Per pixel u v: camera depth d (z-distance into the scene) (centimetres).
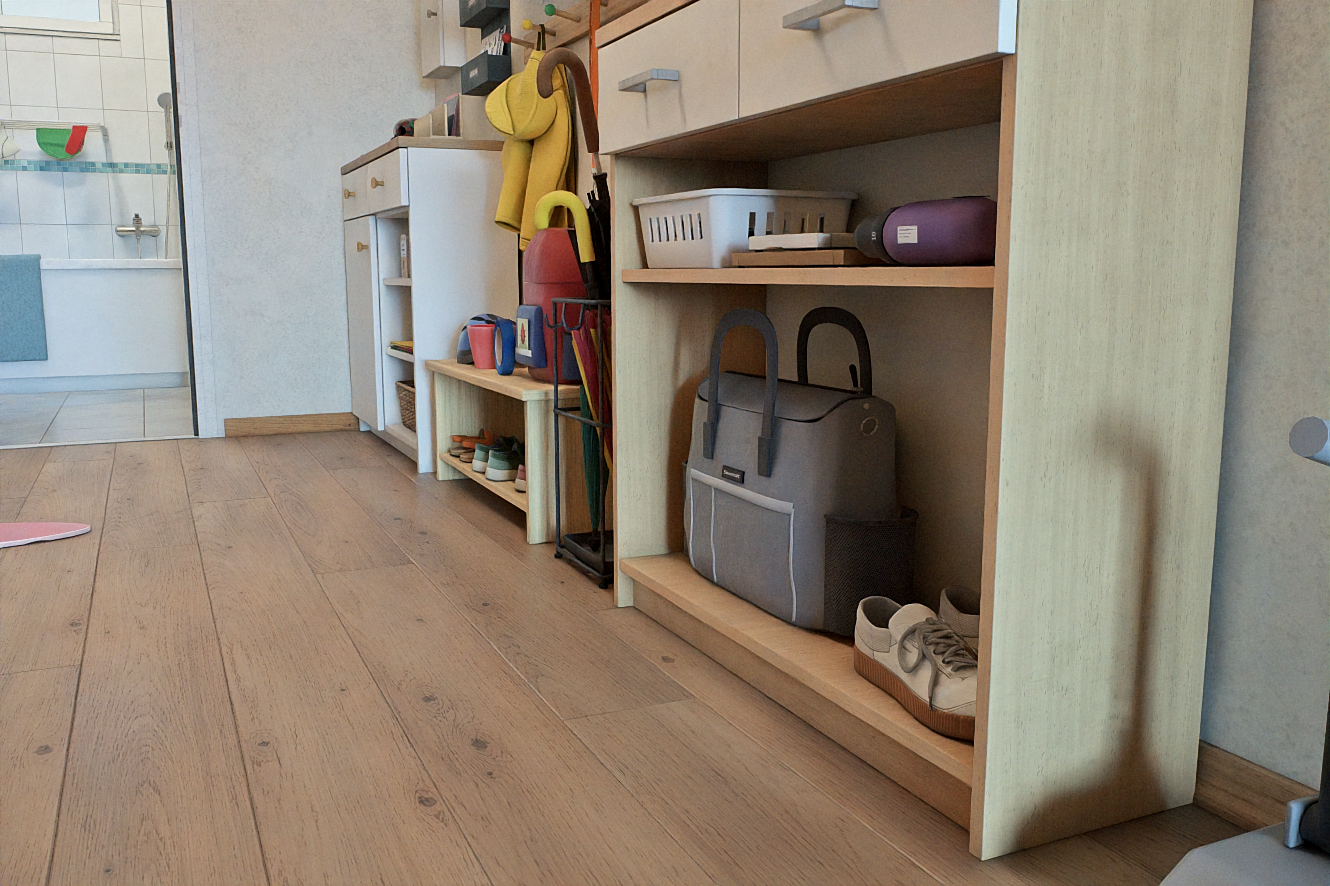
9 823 106.4
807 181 165.3
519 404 288.6
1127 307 97.2
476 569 198.2
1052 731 100.7
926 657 112.2
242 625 166.8
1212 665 109.2
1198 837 103.3
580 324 185.2
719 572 155.8
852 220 155.5
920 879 96.5
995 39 88.4
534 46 272.4
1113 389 97.9
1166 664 105.6
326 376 370.7
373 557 206.6
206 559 205.5
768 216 171.8
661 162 167.9
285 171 356.5
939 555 143.0
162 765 119.2
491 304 295.4
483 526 231.8
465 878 96.9
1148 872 97.6
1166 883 83.4
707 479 156.4
